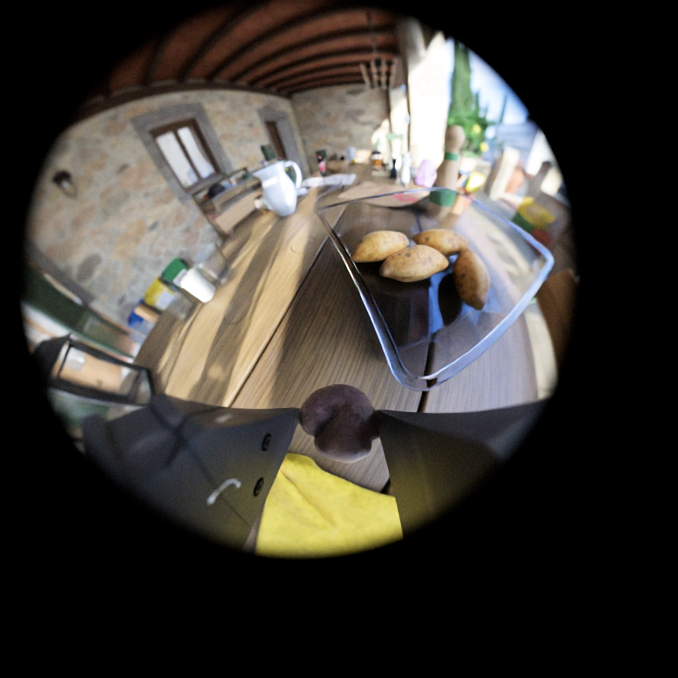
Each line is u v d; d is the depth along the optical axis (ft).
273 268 0.911
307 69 3.252
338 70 3.199
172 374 0.546
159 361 0.629
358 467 0.172
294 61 2.462
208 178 5.730
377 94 4.509
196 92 2.433
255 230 1.447
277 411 0.174
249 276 0.933
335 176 2.209
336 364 0.444
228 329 0.684
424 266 0.438
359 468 0.169
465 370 0.228
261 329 0.634
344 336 0.506
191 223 5.461
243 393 0.439
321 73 3.678
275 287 0.792
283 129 8.891
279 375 0.468
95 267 1.951
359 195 1.345
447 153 0.391
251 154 6.948
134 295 3.561
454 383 0.225
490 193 3.713
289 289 0.752
